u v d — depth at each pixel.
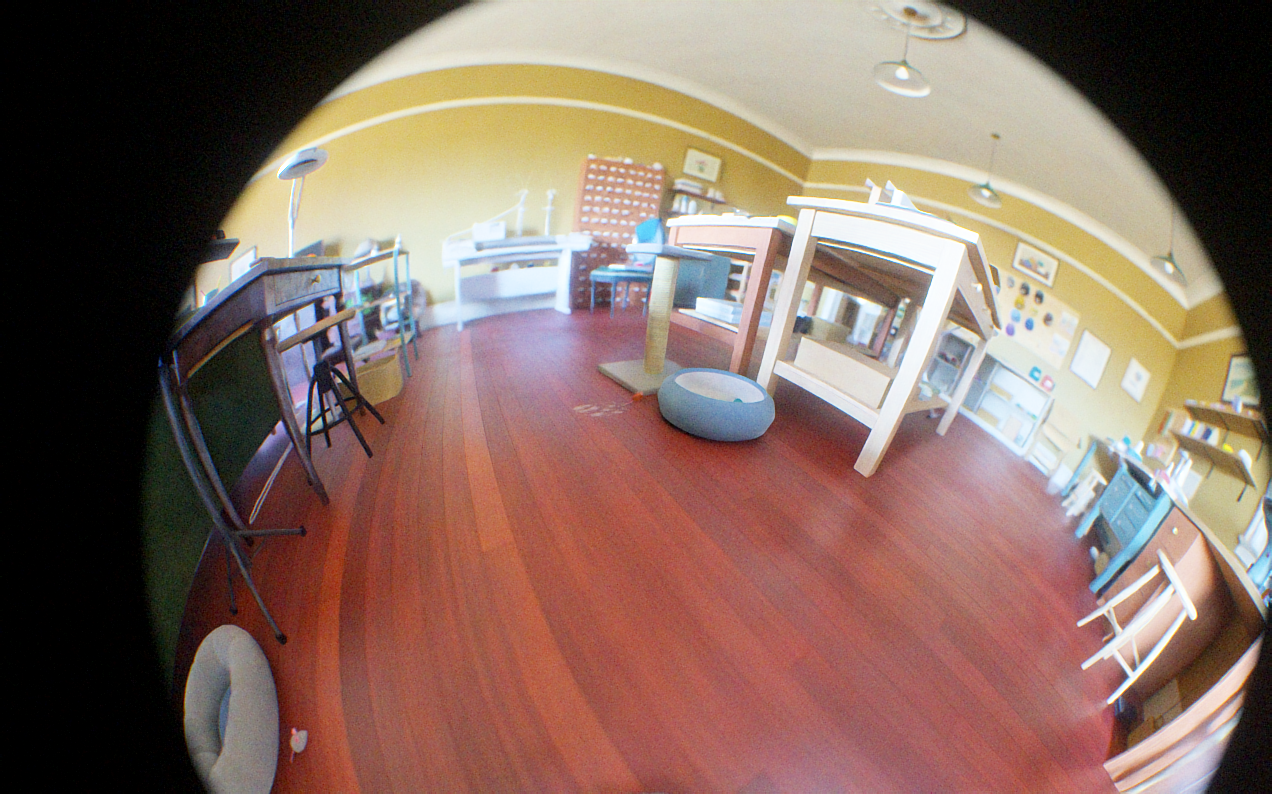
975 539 0.936
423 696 0.334
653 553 0.652
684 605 0.576
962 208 1.807
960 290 0.645
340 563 0.422
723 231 1.079
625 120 1.543
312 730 0.178
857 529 0.832
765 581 0.649
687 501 0.788
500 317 2.345
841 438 1.269
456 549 0.549
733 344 1.316
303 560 0.375
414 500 0.611
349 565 0.430
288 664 0.217
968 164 1.251
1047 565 0.941
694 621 0.555
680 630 0.537
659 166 2.141
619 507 0.731
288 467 0.536
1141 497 0.645
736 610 0.587
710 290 3.402
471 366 1.298
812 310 2.244
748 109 1.779
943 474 1.285
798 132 2.151
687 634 0.534
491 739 0.331
